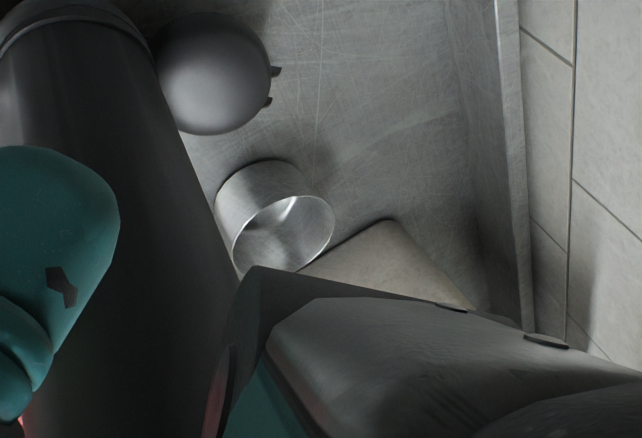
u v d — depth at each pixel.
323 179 0.497
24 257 0.093
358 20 0.416
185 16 0.341
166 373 0.162
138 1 0.344
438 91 0.492
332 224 0.462
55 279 0.096
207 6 0.363
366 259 0.538
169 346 0.168
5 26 0.293
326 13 0.401
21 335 0.089
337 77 0.438
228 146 0.435
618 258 0.461
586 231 0.483
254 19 0.382
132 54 0.289
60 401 0.163
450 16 0.436
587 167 0.429
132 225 0.199
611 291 0.501
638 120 0.352
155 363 0.164
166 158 0.235
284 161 0.467
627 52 0.329
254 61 0.348
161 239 0.197
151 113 0.255
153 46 0.340
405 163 0.529
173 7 0.355
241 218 0.424
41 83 0.255
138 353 0.165
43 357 0.093
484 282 0.725
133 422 0.152
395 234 0.547
